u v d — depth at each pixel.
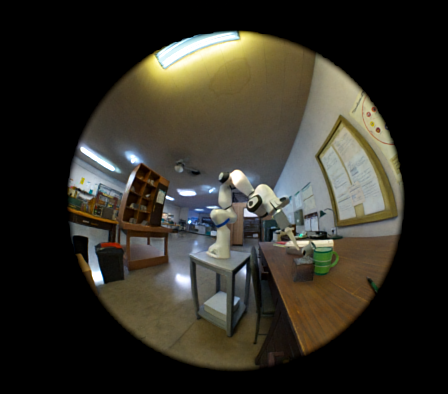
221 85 0.679
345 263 0.154
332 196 0.785
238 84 0.669
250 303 0.630
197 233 8.484
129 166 2.117
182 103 0.874
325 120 0.547
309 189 1.424
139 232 0.924
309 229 1.362
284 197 0.374
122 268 0.355
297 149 1.647
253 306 0.574
